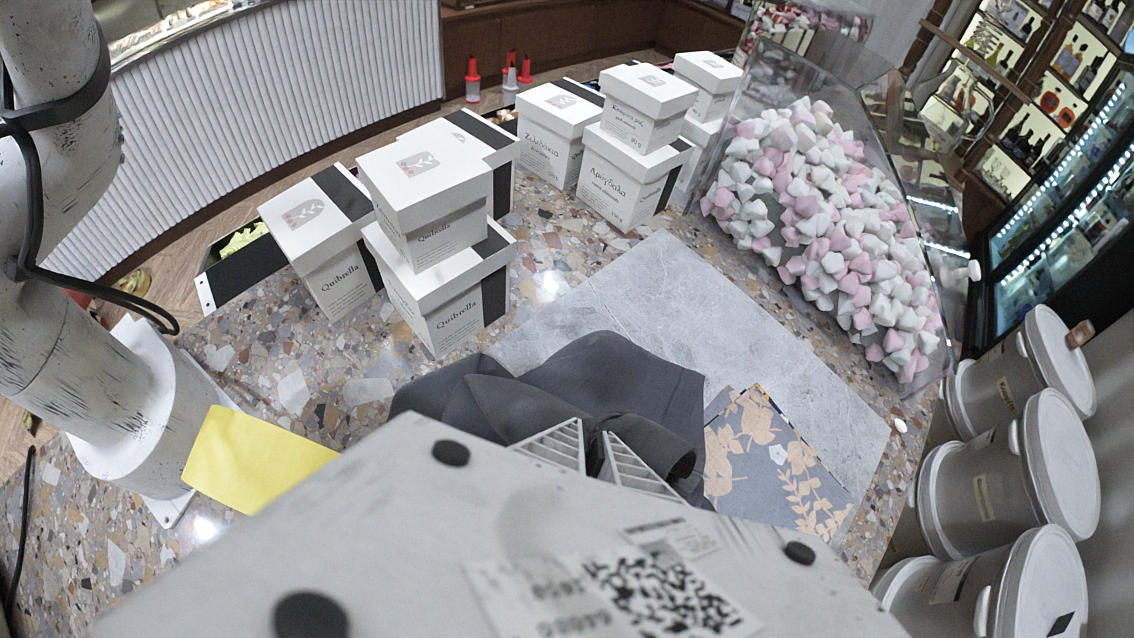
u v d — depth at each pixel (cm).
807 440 34.2
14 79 6.0
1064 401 60.3
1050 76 124.5
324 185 32.0
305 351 33.4
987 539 63.5
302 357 33.1
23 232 9.4
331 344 34.2
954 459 83.0
